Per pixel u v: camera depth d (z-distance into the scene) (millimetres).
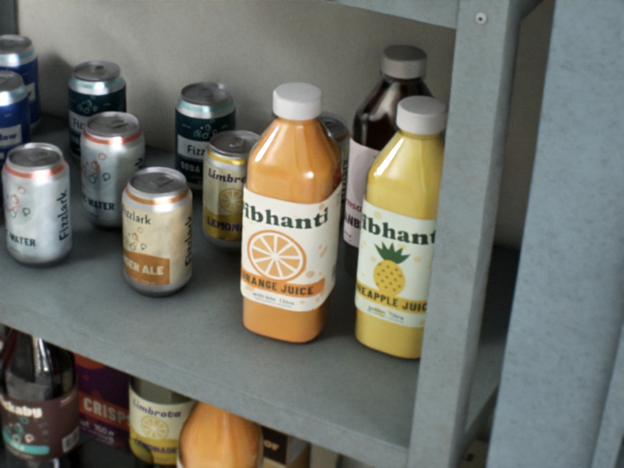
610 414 908
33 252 1251
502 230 1329
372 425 1057
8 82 1406
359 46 1334
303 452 1533
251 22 1392
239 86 1432
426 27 1286
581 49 828
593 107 839
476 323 971
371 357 1146
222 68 1435
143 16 1464
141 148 1310
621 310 884
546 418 951
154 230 1186
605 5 808
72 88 1422
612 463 922
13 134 1401
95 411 1634
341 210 1345
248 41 1403
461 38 865
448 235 929
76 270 1267
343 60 1351
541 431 958
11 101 1384
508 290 1251
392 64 1168
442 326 963
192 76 1461
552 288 907
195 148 1380
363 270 1126
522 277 916
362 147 1198
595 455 927
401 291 1109
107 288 1239
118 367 1168
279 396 1091
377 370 1128
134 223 1190
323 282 1143
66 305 1210
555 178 873
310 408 1077
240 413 1110
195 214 1375
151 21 1461
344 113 1375
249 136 1299
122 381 1586
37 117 1532
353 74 1351
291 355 1146
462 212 916
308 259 1117
